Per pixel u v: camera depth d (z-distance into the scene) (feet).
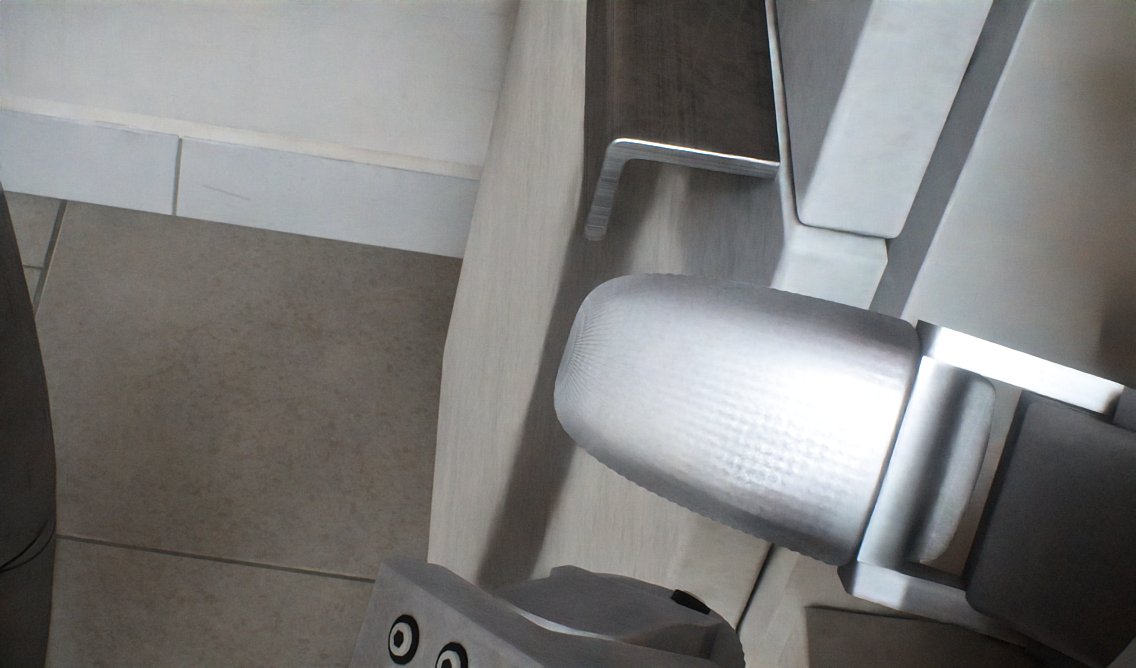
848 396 0.618
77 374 3.886
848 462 0.617
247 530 3.706
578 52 2.266
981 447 0.661
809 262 1.124
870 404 0.617
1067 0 0.956
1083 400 0.618
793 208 1.138
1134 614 0.552
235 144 4.102
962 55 1.022
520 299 2.497
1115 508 0.567
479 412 2.826
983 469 1.187
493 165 3.216
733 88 1.203
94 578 3.563
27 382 1.295
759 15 1.261
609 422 0.636
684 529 1.289
